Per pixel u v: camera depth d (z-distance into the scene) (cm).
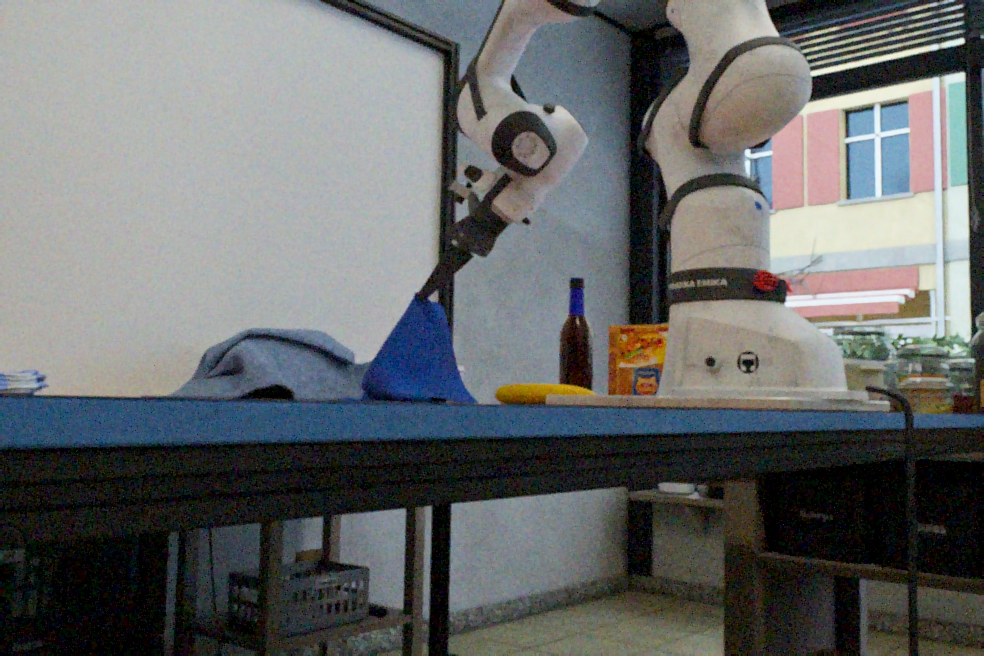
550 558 380.8
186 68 183.9
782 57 97.3
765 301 101.3
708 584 398.1
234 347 165.6
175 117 181.7
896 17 367.5
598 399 100.4
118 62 173.2
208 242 186.2
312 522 290.7
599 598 402.1
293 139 203.2
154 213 177.5
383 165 223.3
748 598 193.3
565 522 389.5
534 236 381.4
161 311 177.8
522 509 368.5
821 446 93.5
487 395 355.4
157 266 177.5
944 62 354.3
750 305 100.6
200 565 260.8
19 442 32.9
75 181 166.1
